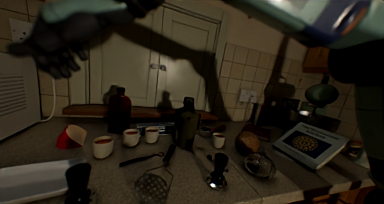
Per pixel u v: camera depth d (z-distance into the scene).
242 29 0.912
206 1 0.796
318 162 0.557
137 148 0.525
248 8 0.199
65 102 0.690
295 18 0.191
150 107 0.846
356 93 0.289
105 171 0.395
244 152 0.591
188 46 0.835
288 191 0.430
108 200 0.315
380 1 0.197
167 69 0.827
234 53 0.930
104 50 0.704
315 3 0.184
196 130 0.574
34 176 0.345
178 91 0.885
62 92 0.677
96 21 0.177
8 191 0.305
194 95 0.929
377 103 0.265
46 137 0.517
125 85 0.774
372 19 0.194
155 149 0.535
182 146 0.560
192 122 0.523
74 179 0.260
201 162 0.498
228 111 1.033
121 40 0.716
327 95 0.676
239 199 0.370
